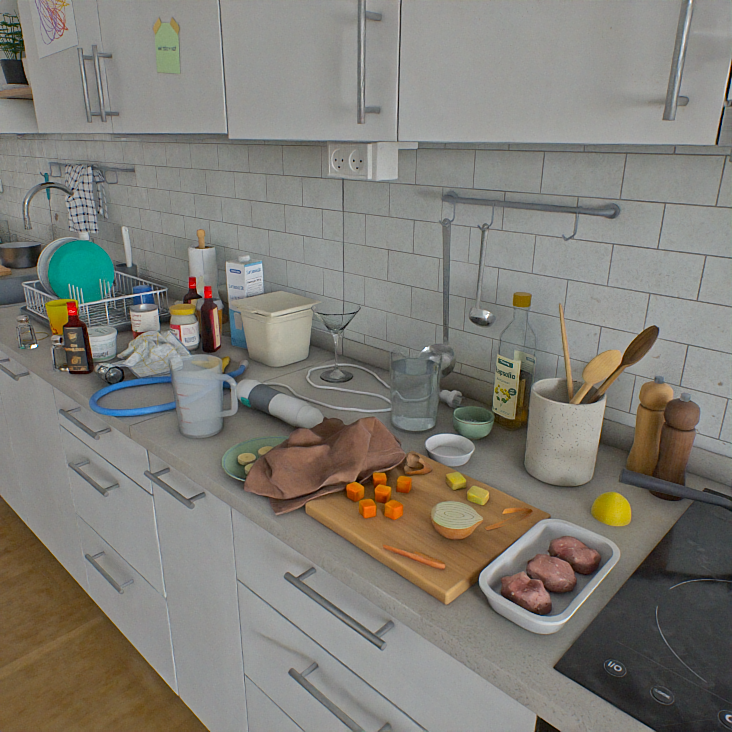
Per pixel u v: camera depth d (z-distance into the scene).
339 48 0.984
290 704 1.118
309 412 1.190
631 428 1.136
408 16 0.881
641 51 0.685
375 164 1.160
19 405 1.872
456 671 0.779
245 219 1.801
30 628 1.933
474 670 0.711
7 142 2.970
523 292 1.178
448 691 0.800
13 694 1.705
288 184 1.632
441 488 0.992
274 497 0.987
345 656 0.951
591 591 0.751
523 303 1.157
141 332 1.672
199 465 1.096
